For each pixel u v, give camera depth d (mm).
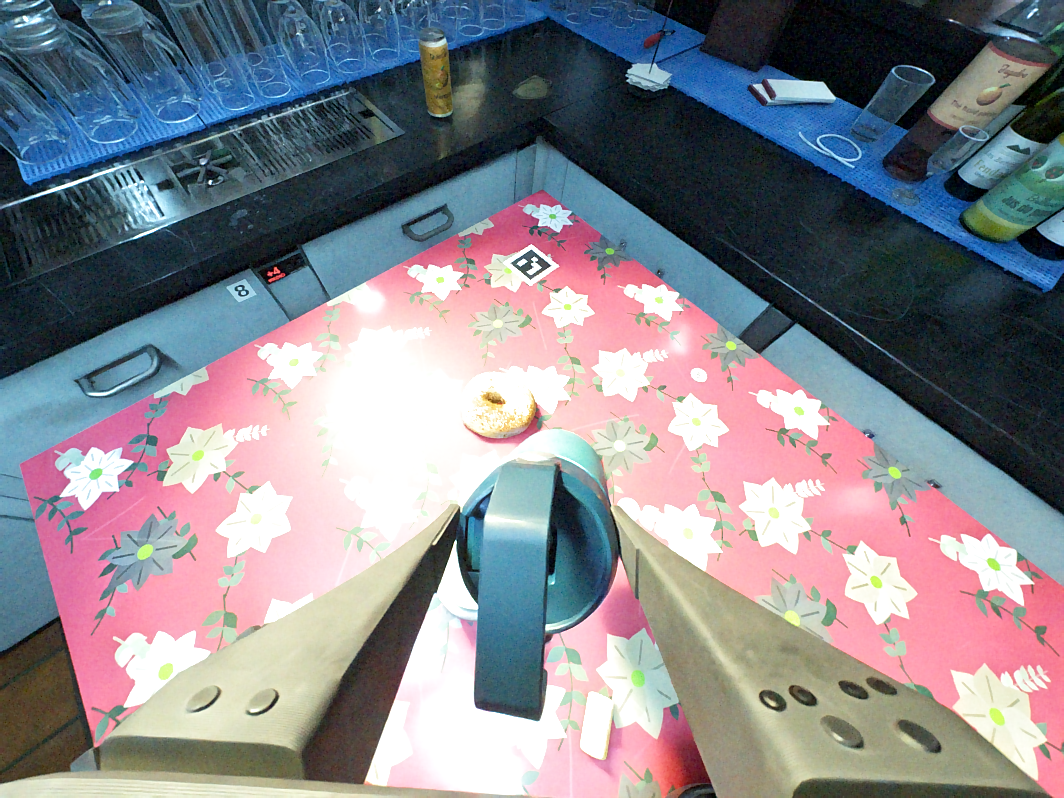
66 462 450
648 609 111
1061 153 545
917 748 52
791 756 52
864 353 565
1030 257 635
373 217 751
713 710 71
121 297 548
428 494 446
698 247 683
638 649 382
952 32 712
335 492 444
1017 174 592
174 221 616
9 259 570
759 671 66
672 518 443
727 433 495
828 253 634
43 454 453
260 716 58
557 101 829
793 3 815
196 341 701
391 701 87
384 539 422
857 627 397
